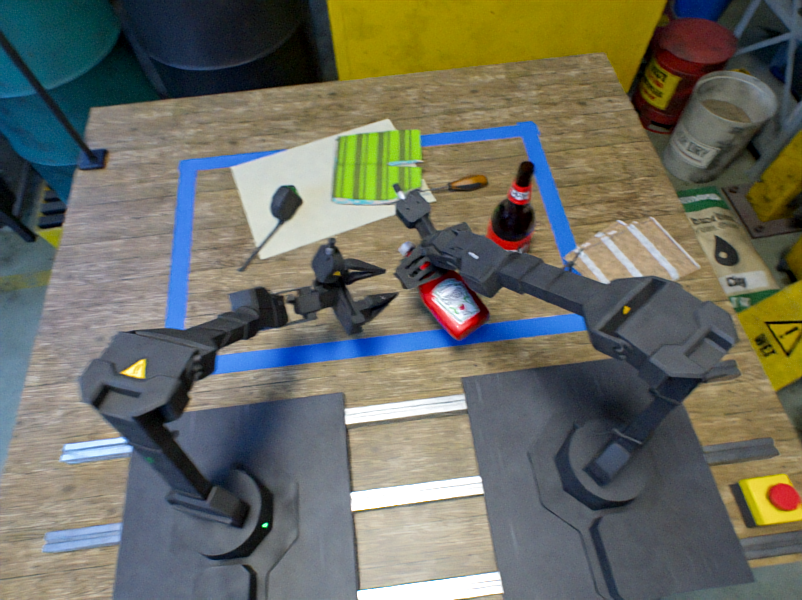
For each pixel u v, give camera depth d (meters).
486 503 0.837
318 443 0.894
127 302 1.089
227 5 1.506
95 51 1.681
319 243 1.145
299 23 1.752
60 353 1.037
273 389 0.984
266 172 1.253
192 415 0.927
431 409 0.922
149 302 1.087
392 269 1.105
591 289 0.576
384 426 0.941
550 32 1.695
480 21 1.621
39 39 1.531
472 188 1.186
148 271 1.126
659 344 0.490
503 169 1.230
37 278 2.172
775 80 2.388
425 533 0.852
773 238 2.134
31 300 2.120
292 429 0.908
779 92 2.349
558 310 1.043
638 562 0.741
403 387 0.976
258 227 1.172
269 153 1.284
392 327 1.038
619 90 1.348
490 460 0.870
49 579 0.840
